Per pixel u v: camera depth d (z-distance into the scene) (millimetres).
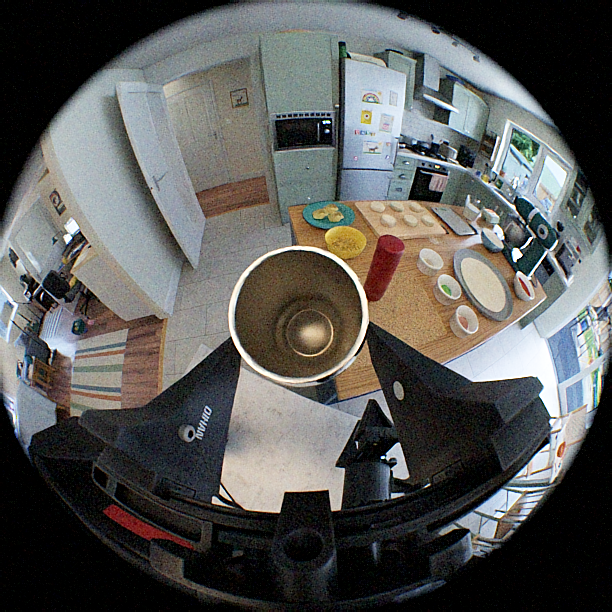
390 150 1376
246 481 319
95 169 511
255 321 131
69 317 1678
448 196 1947
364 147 1356
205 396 64
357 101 947
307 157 1481
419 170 1628
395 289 535
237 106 1798
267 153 1790
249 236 2084
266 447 367
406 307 503
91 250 891
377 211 708
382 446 167
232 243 2043
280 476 329
